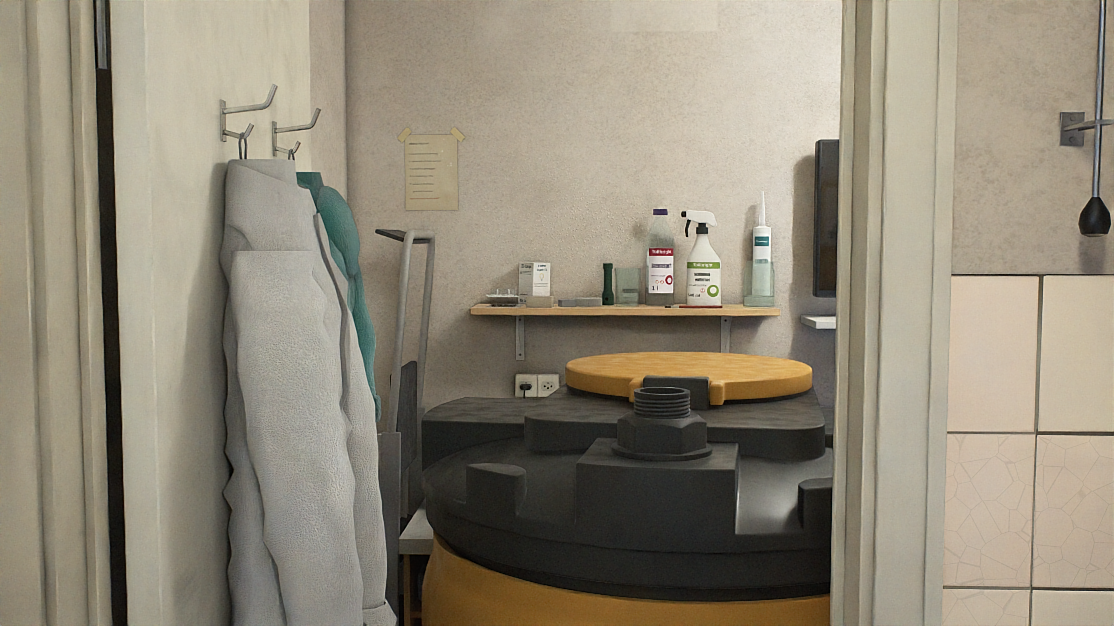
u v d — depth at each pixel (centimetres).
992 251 103.9
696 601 160.7
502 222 306.7
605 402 202.0
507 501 167.3
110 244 157.3
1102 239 103.4
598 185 304.9
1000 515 105.2
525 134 304.6
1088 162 102.9
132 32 118.0
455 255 307.9
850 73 108.7
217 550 143.0
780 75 300.7
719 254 305.0
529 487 171.1
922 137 101.6
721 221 304.3
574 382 214.0
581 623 163.6
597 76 302.7
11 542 108.0
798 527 158.5
